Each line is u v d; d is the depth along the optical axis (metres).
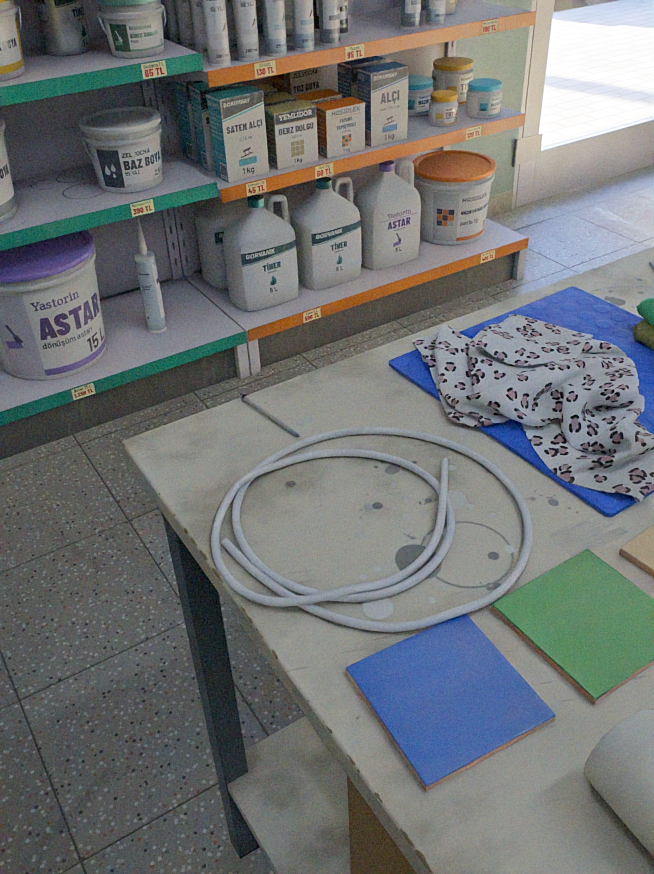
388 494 0.720
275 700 1.435
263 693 1.447
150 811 1.283
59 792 1.315
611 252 2.806
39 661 1.521
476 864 0.466
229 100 1.948
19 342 1.954
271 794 1.086
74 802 1.300
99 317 2.061
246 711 1.419
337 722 0.542
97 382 2.018
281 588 0.627
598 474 0.720
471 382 0.837
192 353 2.125
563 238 2.908
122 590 1.653
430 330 0.944
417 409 0.820
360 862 0.923
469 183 2.436
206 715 1.038
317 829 1.046
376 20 2.246
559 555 0.654
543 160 3.088
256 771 1.112
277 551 0.669
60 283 1.886
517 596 0.613
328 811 1.064
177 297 2.355
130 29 1.775
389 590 0.622
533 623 0.592
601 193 3.228
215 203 2.284
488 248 2.538
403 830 0.483
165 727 1.401
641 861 0.464
